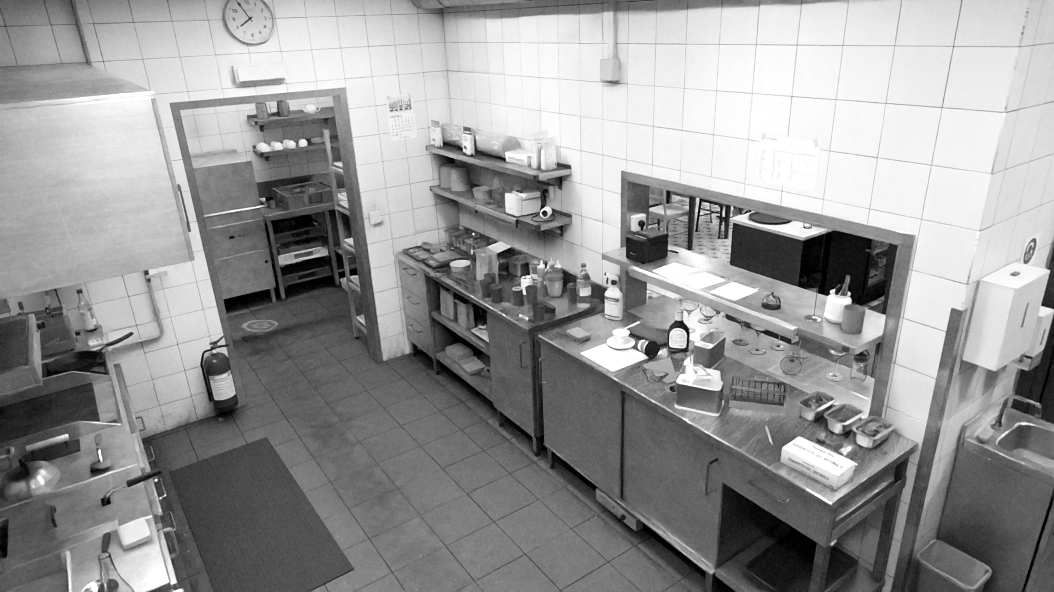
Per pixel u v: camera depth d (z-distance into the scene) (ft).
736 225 18.561
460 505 12.533
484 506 12.483
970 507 9.352
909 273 8.444
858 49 8.277
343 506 12.626
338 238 25.032
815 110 8.938
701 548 10.201
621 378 10.753
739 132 10.016
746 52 9.581
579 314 13.294
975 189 7.592
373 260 16.983
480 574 10.952
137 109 5.535
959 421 9.080
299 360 18.238
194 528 12.177
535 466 13.545
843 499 8.018
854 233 8.872
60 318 12.322
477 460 13.799
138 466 9.158
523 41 13.813
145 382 14.687
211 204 20.113
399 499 12.754
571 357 11.628
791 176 9.473
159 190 5.797
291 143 22.258
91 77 7.835
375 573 11.053
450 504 12.569
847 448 8.835
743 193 10.230
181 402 15.255
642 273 11.432
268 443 14.593
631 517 11.376
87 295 13.574
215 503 12.795
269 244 23.155
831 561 9.875
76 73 8.816
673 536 10.700
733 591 10.447
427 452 14.119
